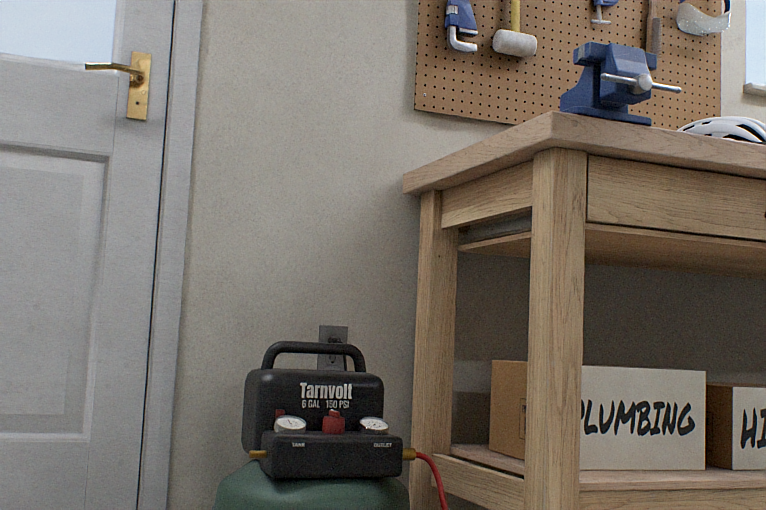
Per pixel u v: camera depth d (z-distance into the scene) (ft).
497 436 6.244
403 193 6.860
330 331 6.604
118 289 6.091
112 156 6.152
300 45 6.722
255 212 6.486
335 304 6.654
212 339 6.294
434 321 6.513
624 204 5.237
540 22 7.450
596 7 7.676
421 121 7.046
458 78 7.116
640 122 5.085
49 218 5.977
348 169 6.783
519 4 7.257
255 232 6.473
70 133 6.060
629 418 5.632
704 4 8.128
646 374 5.700
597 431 5.550
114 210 6.125
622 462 5.588
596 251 6.273
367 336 6.728
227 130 6.459
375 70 6.935
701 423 5.801
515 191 5.574
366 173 6.835
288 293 6.527
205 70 6.436
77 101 6.095
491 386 6.400
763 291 8.203
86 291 6.043
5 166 5.902
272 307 6.474
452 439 6.917
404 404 6.793
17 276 5.873
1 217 5.867
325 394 5.496
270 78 6.613
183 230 6.236
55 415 5.891
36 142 5.975
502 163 5.581
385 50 6.981
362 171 6.824
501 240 6.013
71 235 6.020
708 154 5.268
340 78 6.820
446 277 6.578
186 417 6.182
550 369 4.916
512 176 5.627
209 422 6.238
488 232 6.278
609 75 4.743
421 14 7.041
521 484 5.216
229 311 6.355
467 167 5.820
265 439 5.191
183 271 6.258
